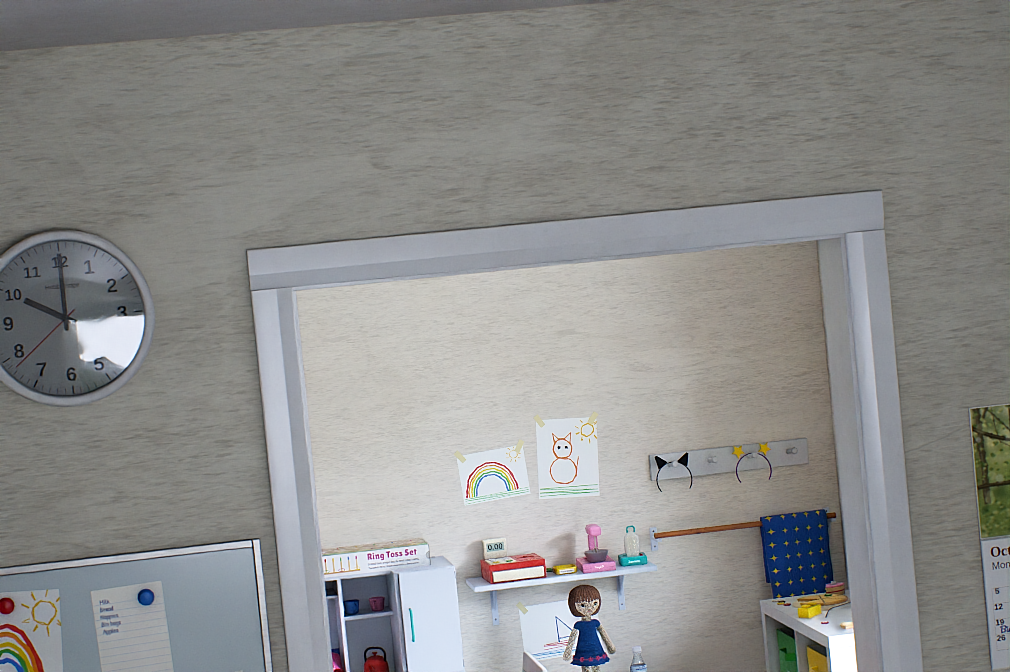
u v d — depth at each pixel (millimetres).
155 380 3514
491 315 7961
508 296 7969
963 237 3704
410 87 3561
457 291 7941
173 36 3484
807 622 7252
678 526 8084
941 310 3702
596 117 3607
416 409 7931
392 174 3561
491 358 7966
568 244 3589
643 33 3615
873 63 3673
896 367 3676
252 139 3526
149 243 3507
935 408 3705
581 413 8020
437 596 7644
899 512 3683
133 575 3507
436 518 7952
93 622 3500
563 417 8010
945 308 3703
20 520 3489
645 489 8062
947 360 3706
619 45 3609
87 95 3486
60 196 3484
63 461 3496
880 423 3674
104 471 3506
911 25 3681
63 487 3497
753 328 8105
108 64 3490
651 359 8052
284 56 3530
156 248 3509
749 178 3648
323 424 7883
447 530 7959
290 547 3536
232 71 3519
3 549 3486
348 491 7903
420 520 7944
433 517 7950
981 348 3714
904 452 3700
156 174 3505
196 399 3524
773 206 3637
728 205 3626
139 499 3515
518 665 8011
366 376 7901
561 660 8034
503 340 7970
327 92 3542
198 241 3518
